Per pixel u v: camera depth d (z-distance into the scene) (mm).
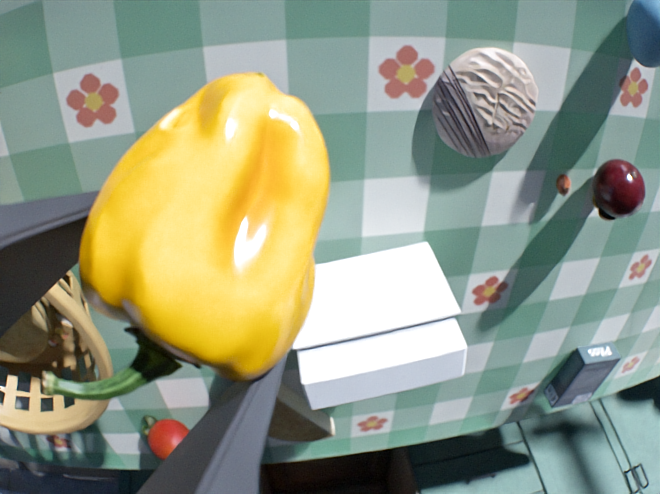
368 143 378
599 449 1678
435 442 1789
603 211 430
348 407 612
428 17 318
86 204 74
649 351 692
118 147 346
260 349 66
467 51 338
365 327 380
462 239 457
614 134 403
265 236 64
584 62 352
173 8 288
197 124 64
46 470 2111
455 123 361
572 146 406
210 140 60
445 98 349
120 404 548
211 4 292
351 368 361
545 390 675
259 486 1664
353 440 673
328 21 312
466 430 715
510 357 602
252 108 63
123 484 1597
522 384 655
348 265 441
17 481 2036
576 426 1789
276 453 669
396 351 367
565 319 572
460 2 313
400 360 360
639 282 557
